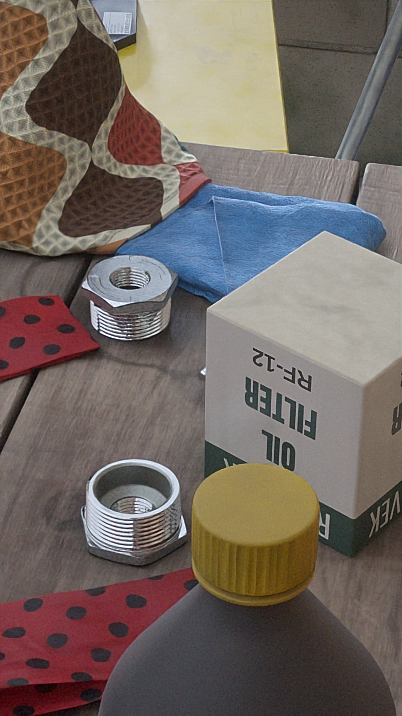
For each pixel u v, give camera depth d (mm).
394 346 770
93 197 1022
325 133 2690
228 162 1082
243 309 791
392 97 2634
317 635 492
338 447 776
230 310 790
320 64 2626
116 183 1038
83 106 999
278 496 476
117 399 895
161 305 923
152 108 1379
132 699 503
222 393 810
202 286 959
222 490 478
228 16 1507
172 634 498
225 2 1528
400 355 765
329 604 781
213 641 485
